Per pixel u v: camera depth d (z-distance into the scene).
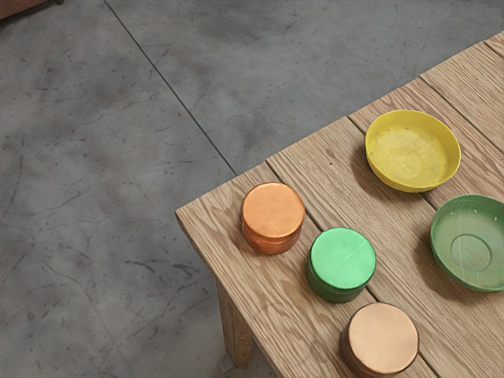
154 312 1.340
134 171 1.569
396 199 0.623
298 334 0.538
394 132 0.659
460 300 0.557
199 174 1.564
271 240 0.547
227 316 0.897
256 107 1.701
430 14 1.945
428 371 0.518
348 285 0.514
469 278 0.560
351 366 0.505
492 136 0.674
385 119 0.644
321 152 0.660
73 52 1.835
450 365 0.521
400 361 0.475
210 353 1.286
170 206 1.506
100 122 1.668
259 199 0.566
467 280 0.557
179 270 1.402
